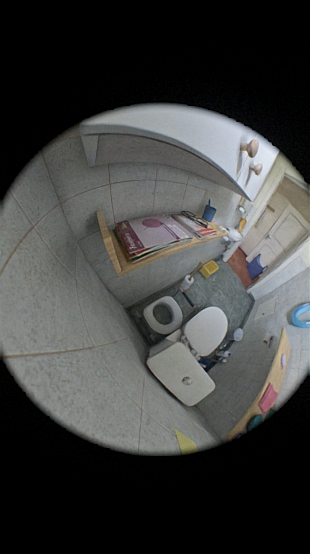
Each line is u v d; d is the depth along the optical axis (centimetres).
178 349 31.5
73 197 11.4
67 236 15.5
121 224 27.2
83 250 27.4
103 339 16.2
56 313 6.6
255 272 149.0
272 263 122.6
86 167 7.0
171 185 24.0
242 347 63.6
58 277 9.6
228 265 168.8
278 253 97.3
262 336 48.3
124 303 90.0
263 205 48.8
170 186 24.3
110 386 6.4
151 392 13.3
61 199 9.3
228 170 6.3
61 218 11.7
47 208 5.6
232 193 36.2
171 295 125.2
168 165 15.5
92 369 6.6
